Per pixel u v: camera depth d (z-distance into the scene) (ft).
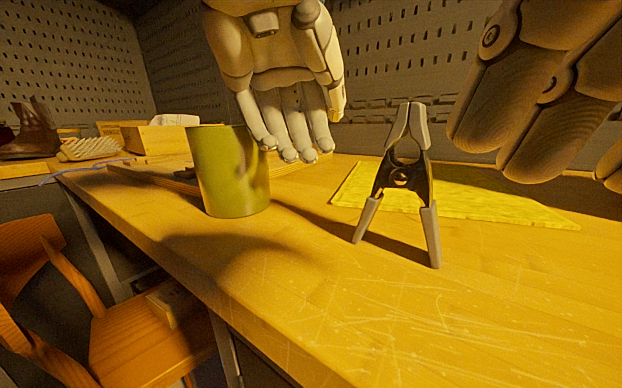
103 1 3.322
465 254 0.515
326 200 0.887
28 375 2.263
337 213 0.760
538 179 0.183
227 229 0.664
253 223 0.700
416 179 0.433
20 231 1.691
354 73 1.810
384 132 1.814
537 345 0.307
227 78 0.491
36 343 1.216
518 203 0.773
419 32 1.478
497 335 0.323
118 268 3.181
